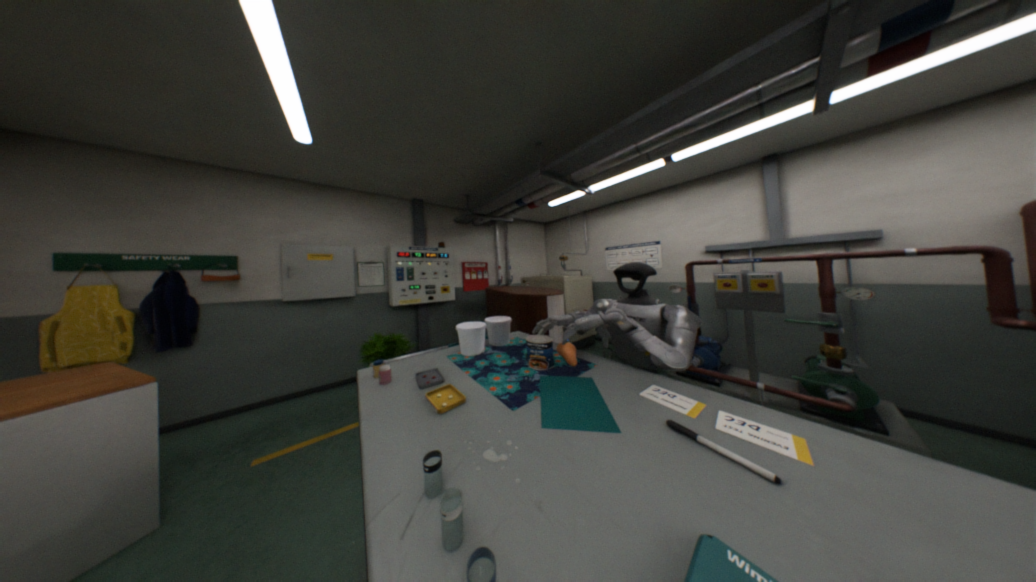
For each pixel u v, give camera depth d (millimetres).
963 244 1158
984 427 1133
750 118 976
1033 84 1030
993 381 1114
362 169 1662
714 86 791
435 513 267
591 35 772
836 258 1157
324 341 1849
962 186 1156
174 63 822
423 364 724
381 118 1139
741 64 708
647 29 759
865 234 1346
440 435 397
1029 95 1037
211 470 1078
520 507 270
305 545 759
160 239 1390
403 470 328
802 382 1257
